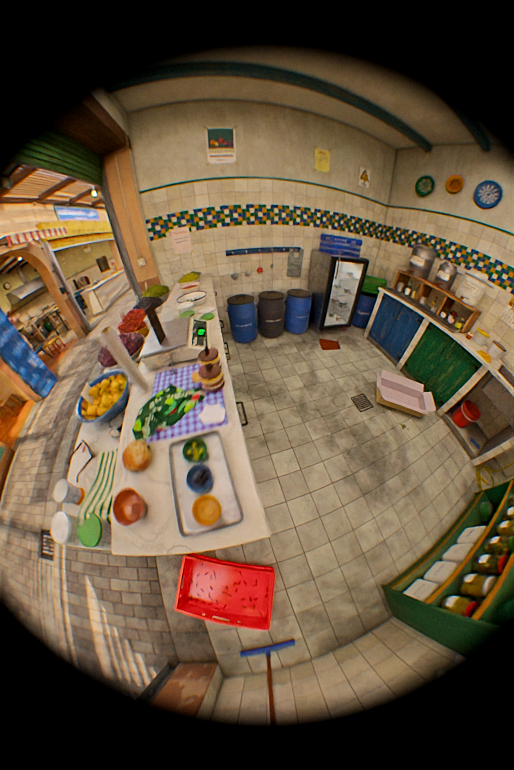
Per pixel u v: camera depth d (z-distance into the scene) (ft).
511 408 2.259
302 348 7.593
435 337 4.526
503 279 2.180
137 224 3.699
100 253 14.048
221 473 1.390
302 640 1.410
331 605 1.926
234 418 1.778
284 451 4.538
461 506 2.719
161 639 1.187
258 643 1.399
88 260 13.815
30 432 4.295
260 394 5.888
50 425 4.718
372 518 3.163
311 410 5.408
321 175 3.966
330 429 4.928
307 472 4.119
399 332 6.071
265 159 3.326
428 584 1.369
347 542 2.875
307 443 4.668
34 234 2.730
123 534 0.943
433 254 3.968
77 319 9.224
